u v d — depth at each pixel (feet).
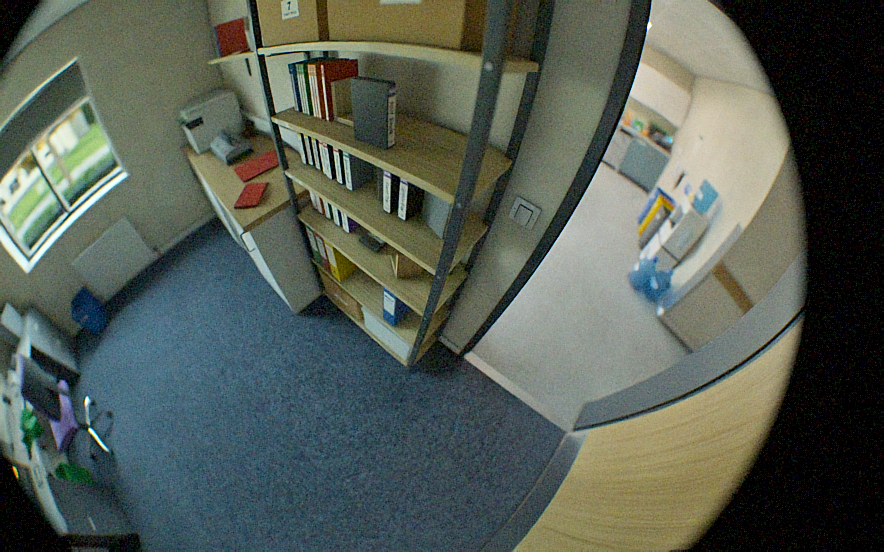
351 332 5.495
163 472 2.972
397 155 1.950
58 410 1.706
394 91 1.660
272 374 4.827
